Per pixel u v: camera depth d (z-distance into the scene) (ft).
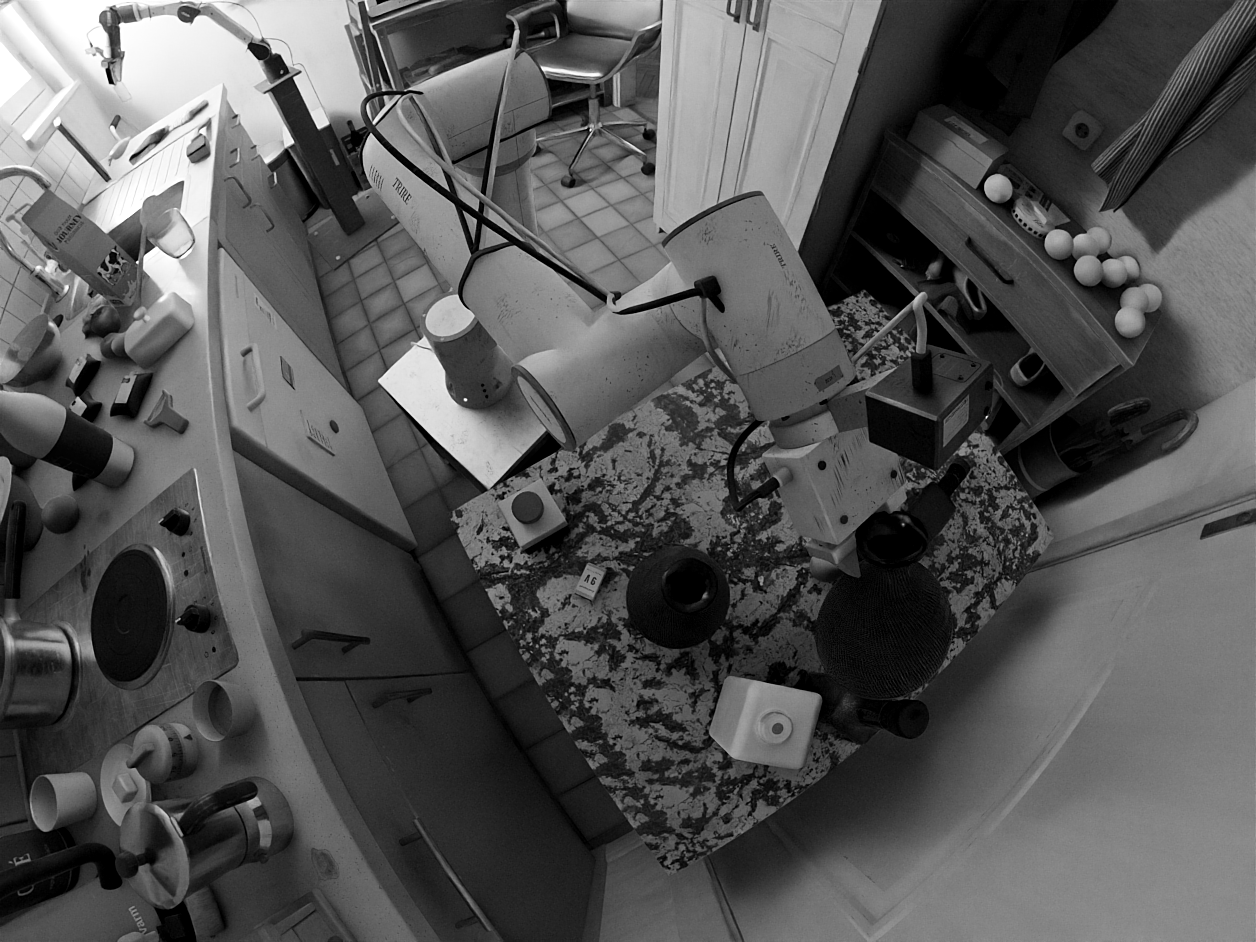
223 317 2.199
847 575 1.202
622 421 2.397
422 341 3.364
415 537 4.523
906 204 3.109
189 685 1.270
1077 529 2.817
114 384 1.821
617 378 1.141
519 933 1.567
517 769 3.176
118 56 2.423
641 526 2.204
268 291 3.336
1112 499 2.639
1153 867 0.617
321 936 0.911
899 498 1.096
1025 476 3.699
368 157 1.319
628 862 2.969
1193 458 1.949
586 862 2.936
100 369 1.871
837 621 1.140
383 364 5.284
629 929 1.989
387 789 1.602
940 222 2.928
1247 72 0.983
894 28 1.997
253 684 1.309
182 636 1.339
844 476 1.007
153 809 0.716
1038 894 0.823
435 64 5.342
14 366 1.735
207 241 2.230
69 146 2.659
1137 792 0.842
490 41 6.029
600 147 6.882
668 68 3.692
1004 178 2.340
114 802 1.030
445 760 2.275
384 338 5.430
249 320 2.577
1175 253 2.002
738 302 0.916
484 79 1.370
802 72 2.620
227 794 0.850
